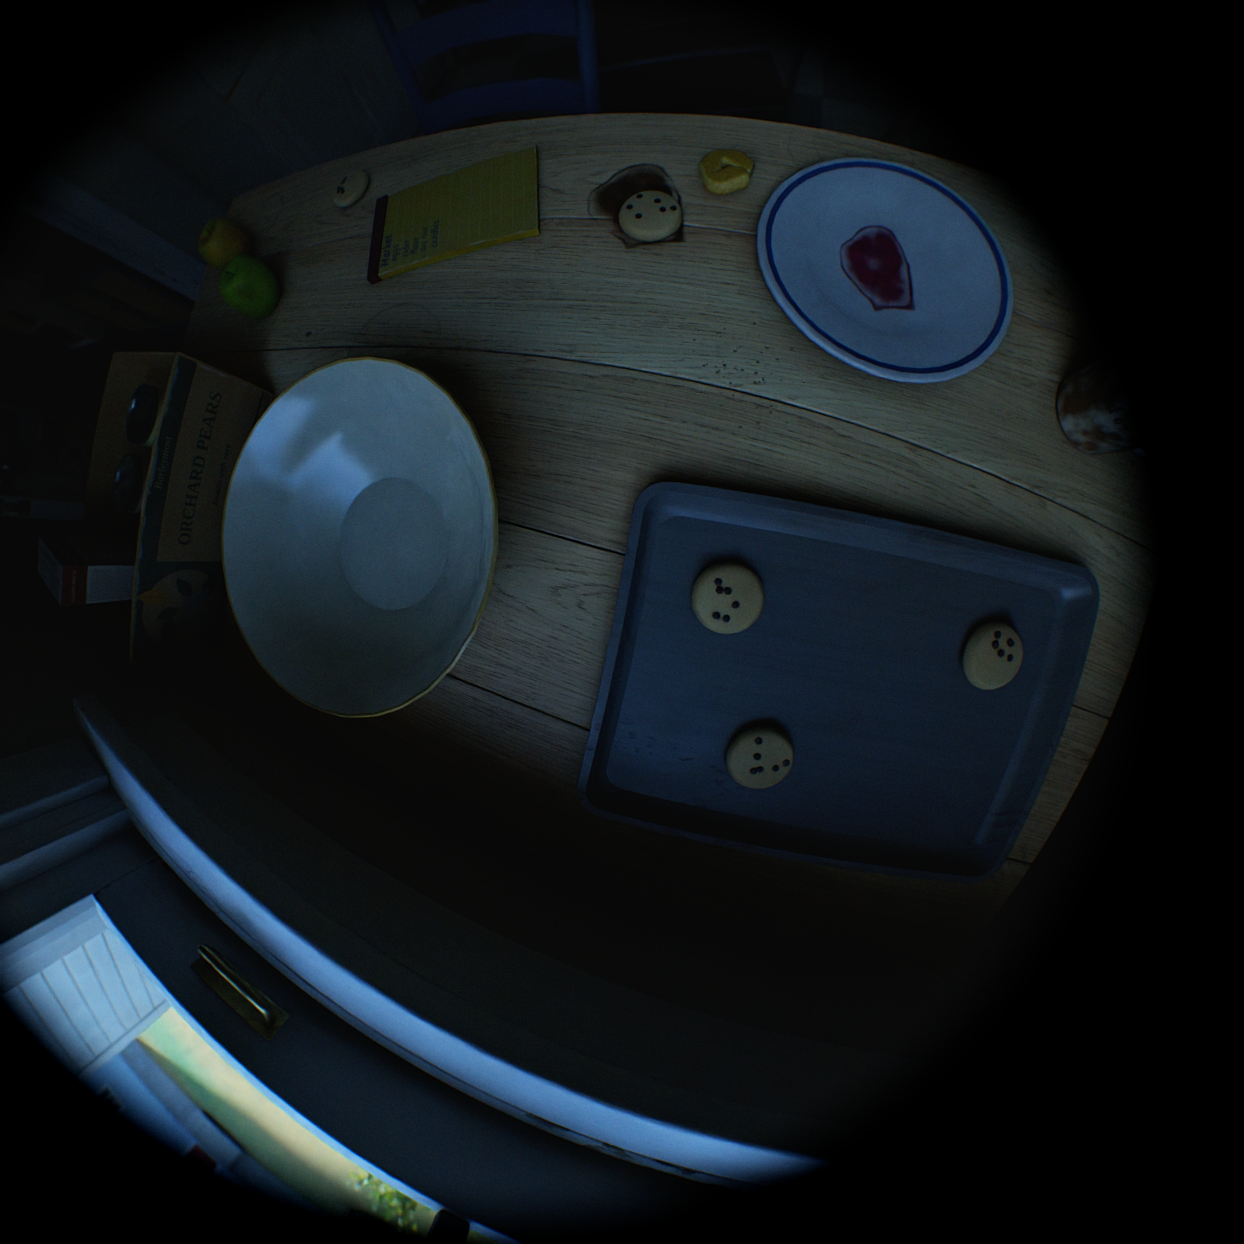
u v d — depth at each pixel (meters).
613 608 0.305
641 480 0.290
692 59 0.639
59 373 2.475
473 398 0.329
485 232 0.303
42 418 2.681
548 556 0.319
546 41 0.894
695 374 0.268
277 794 0.352
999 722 0.203
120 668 0.438
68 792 0.227
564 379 0.302
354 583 0.377
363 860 0.296
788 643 0.261
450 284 0.327
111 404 0.366
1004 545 0.198
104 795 0.256
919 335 0.200
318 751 0.445
